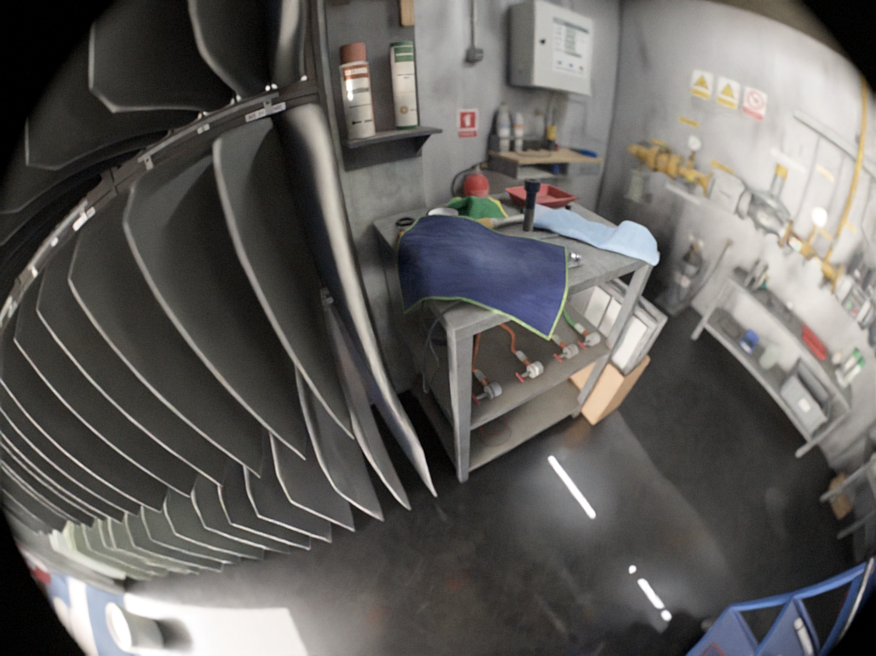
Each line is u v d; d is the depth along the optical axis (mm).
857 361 563
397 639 665
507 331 1004
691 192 1474
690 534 827
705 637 387
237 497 548
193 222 255
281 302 314
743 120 843
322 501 705
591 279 575
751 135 853
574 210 833
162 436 284
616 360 1060
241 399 313
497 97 1347
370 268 906
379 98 559
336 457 685
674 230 1748
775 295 1143
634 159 1773
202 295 264
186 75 172
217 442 337
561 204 834
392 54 453
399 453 1195
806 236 794
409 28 443
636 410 1288
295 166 417
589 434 1224
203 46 92
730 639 330
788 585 406
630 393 1359
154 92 114
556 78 1177
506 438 1111
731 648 294
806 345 848
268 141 414
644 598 689
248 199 250
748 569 603
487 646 648
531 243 655
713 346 1555
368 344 382
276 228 361
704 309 1738
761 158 874
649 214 1894
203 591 631
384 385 437
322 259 458
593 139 1693
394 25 424
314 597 747
